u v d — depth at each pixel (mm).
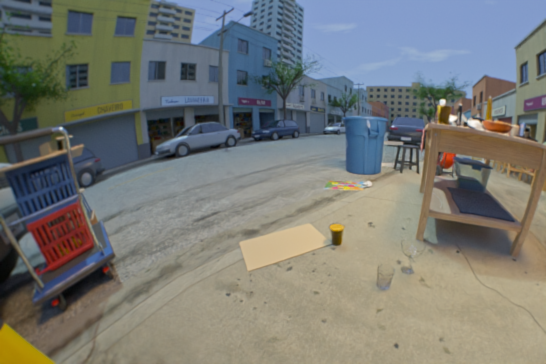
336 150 5942
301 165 3583
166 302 636
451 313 680
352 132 2700
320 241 1206
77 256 470
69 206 424
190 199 1896
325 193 2082
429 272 935
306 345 579
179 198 1929
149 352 391
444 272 925
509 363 408
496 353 464
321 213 1609
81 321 311
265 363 496
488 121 851
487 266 934
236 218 1486
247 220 1460
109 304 485
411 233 1314
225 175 2960
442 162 2854
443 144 980
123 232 1113
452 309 699
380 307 745
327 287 854
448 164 2877
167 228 1261
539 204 1912
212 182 2564
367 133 2615
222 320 628
